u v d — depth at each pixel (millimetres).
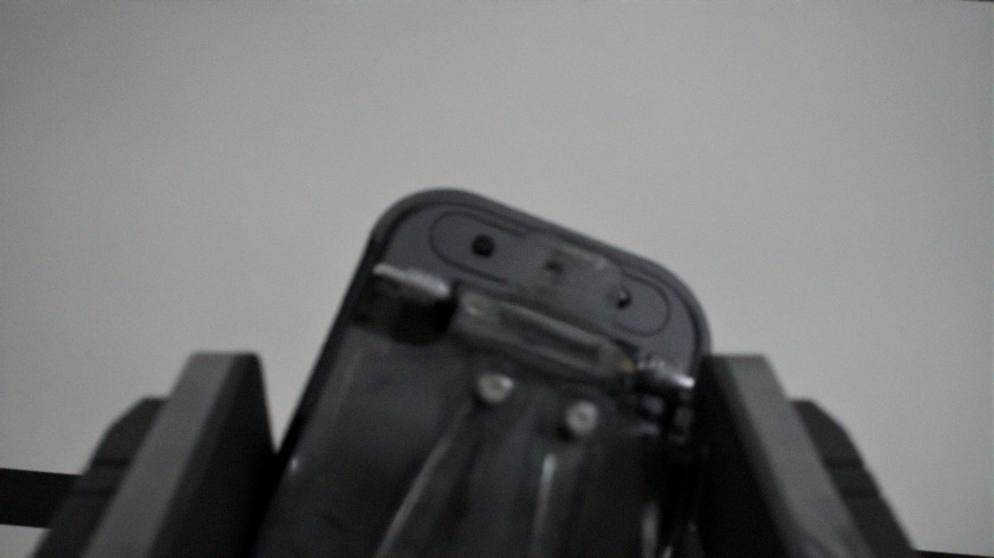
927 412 399
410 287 101
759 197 462
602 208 457
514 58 514
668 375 101
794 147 480
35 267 436
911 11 538
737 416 84
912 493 379
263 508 95
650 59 514
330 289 430
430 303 100
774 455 79
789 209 458
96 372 406
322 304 426
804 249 445
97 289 429
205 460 78
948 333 420
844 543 70
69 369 407
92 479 81
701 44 521
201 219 452
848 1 542
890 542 75
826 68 512
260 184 464
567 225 452
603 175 469
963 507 376
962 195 464
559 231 115
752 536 78
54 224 449
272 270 436
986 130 488
